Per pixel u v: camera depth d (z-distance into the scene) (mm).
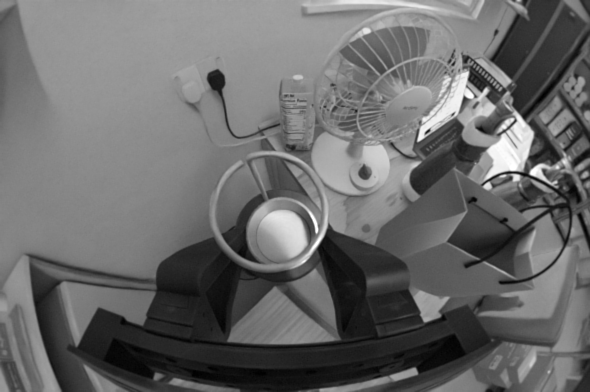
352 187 481
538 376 368
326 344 56
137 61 248
